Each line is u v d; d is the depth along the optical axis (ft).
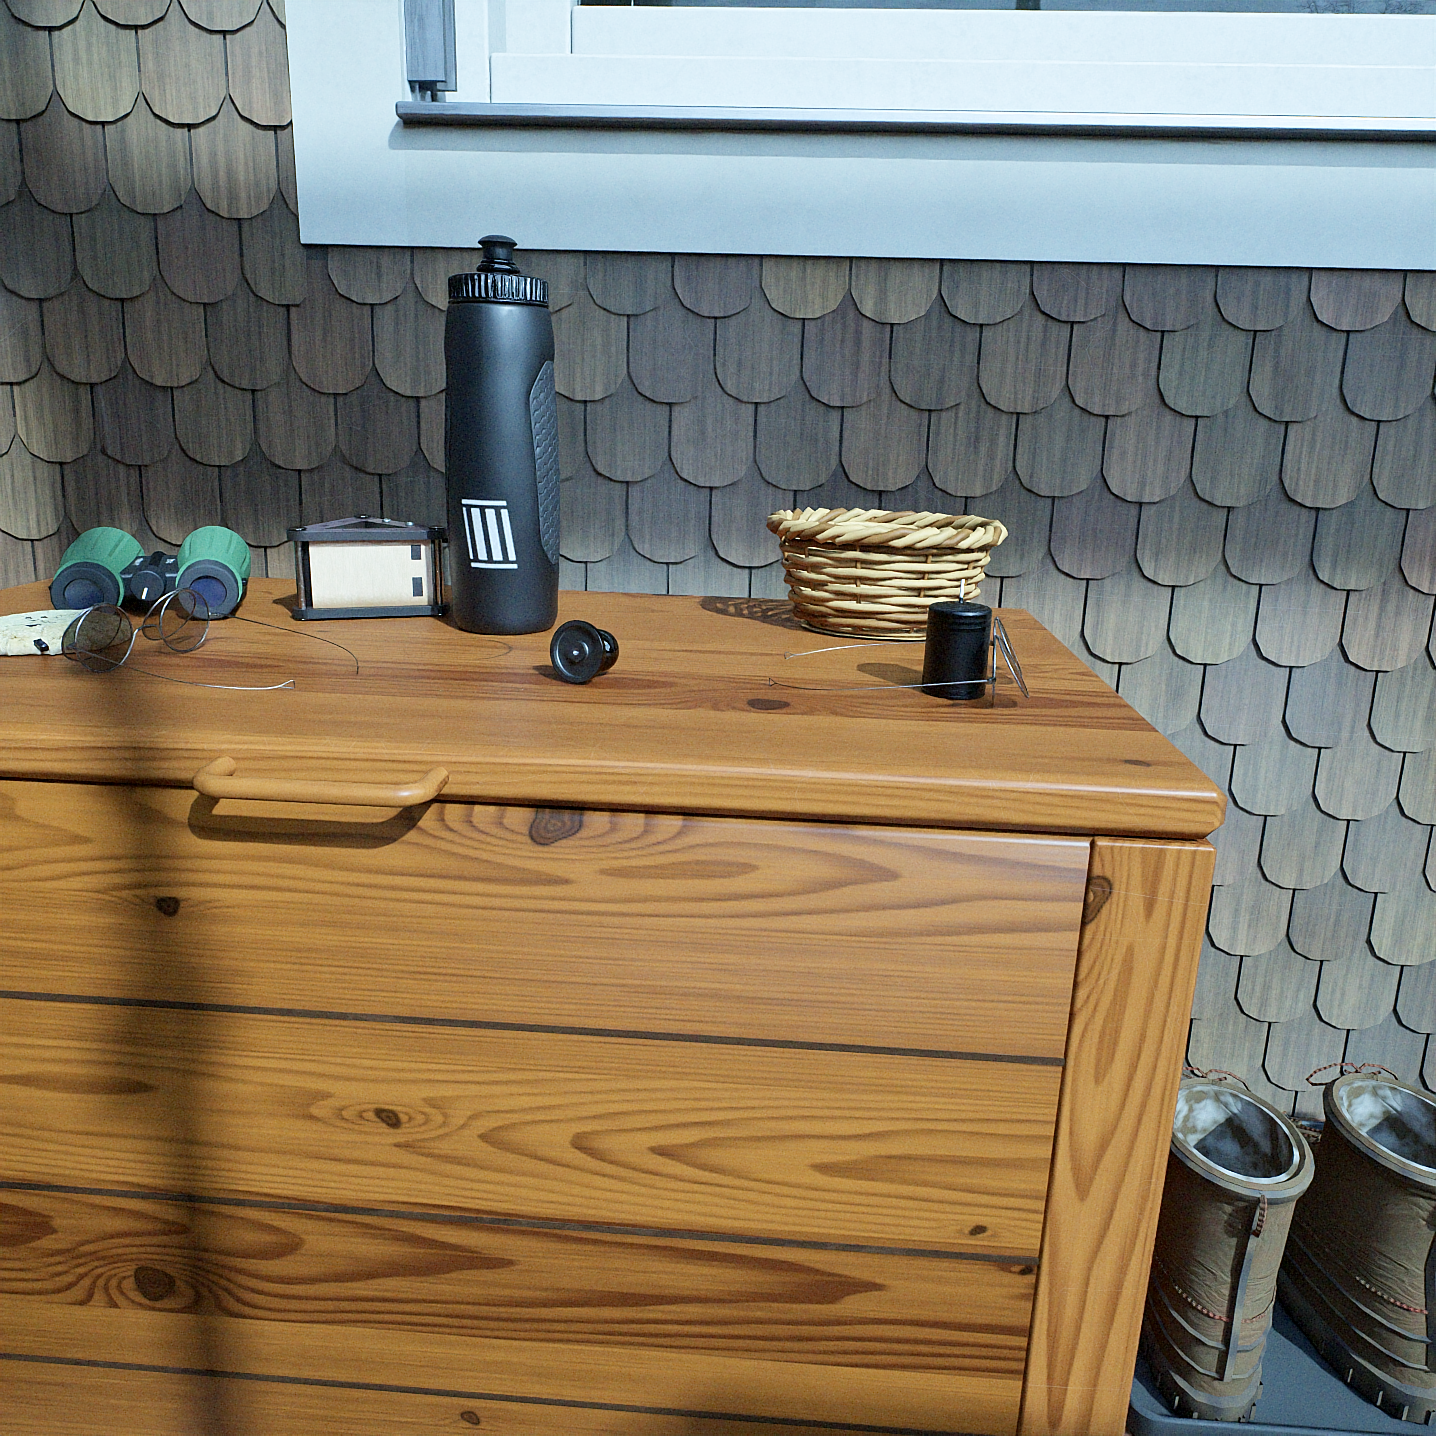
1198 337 2.943
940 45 3.197
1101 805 1.618
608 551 3.195
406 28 2.903
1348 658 3.141
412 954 1.789
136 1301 2.015
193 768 1.700
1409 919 3.327
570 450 3.129
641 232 2.955
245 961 1.813
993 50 3.191
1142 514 3.073
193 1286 1.997
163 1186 1.943
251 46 2.912
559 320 3.043
